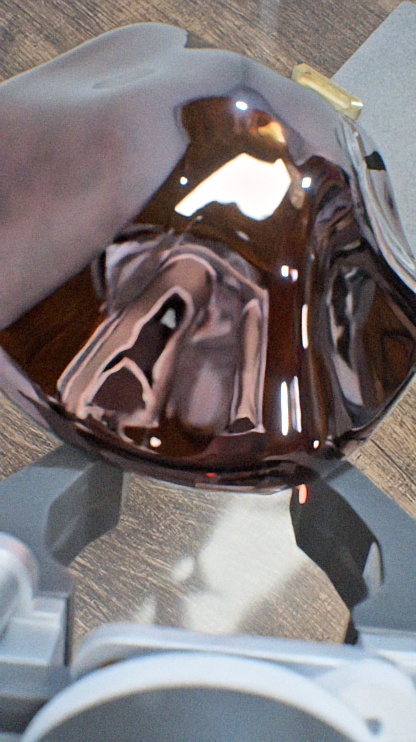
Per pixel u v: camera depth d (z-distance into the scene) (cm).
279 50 73.3
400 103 71.3
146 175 12.7
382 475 55.0
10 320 13.5
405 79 72.8
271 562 51.4
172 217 12.5
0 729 9.4
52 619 9.9
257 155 12.5
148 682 7.1
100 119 13.7
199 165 12.3
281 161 12.6
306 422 14.1
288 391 13.8
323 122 13.6
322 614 50.2
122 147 13.2
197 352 13.7
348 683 7.7
